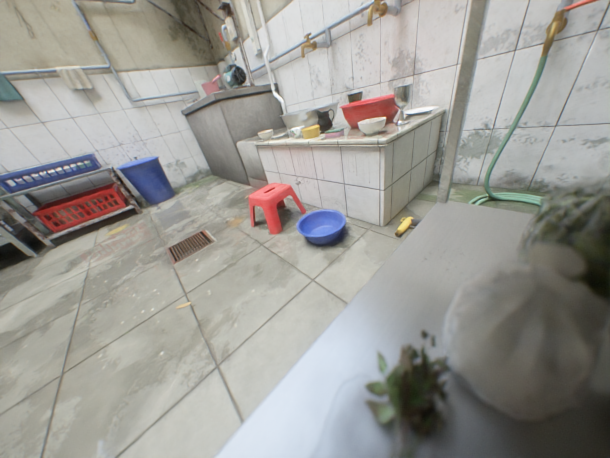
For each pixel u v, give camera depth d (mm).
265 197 1070
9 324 908
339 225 1000
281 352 564
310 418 288
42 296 1048
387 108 923
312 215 1059
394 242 856
